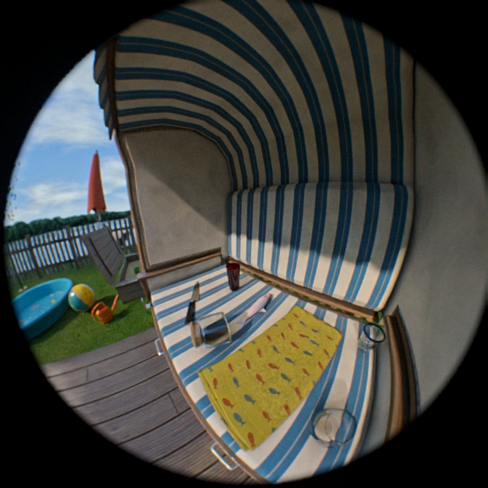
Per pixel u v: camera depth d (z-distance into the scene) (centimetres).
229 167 88.6
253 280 78.8
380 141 26.2
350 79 16.7
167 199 62.2
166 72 16.8
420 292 15.6
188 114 44.8
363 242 38.0
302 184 54.5
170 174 59.9
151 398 27.5
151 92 22.2
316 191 48.8
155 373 42.7
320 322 40.3
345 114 28.9
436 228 13.1
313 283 55.2
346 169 41.1
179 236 72.1
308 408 13.9
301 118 40.2
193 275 82.7
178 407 27.8
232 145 72.5
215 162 79.8
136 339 61.3
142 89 18.7
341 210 42.7
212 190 83.5
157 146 49.6
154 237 60.4
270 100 37.4
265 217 71.0
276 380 22.1
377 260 34.4
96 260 72.6
